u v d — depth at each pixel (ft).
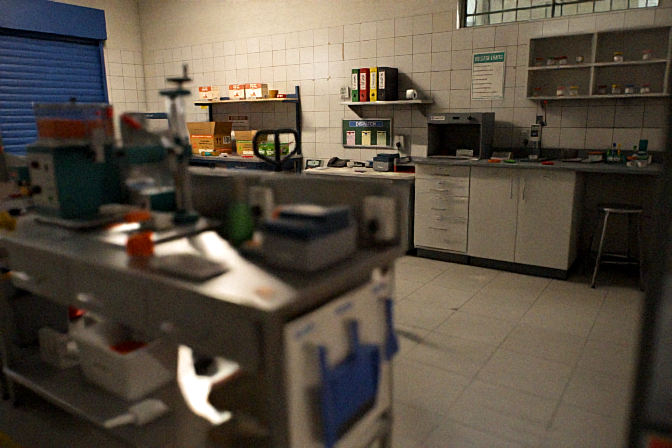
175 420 6.055
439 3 15.262
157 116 21.846
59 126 6.705
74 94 21.042
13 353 7.409
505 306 11.236
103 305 5.011
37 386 6.867
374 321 5.346
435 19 15.412
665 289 6.306
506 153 14.264
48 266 5.828
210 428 5.890
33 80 19.699
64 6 19.798
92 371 6.770
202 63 21.421
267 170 17.983
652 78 12.556
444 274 13.543
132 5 22.883
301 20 18.193
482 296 11.871
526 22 13.983
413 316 10.753
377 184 5.540
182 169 6.542
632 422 3.680
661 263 3.390
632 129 13.029
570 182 12.241
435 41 15.540
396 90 16.397
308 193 6.243
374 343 5.160
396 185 15.051
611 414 7.162
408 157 16.578
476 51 14.897
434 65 15.699
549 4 14.083
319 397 4.300
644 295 3.486
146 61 23.471
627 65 12.714
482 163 13.231
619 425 6.907
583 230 14.145
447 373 8.367
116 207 7.153
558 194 12.447
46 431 6.951
